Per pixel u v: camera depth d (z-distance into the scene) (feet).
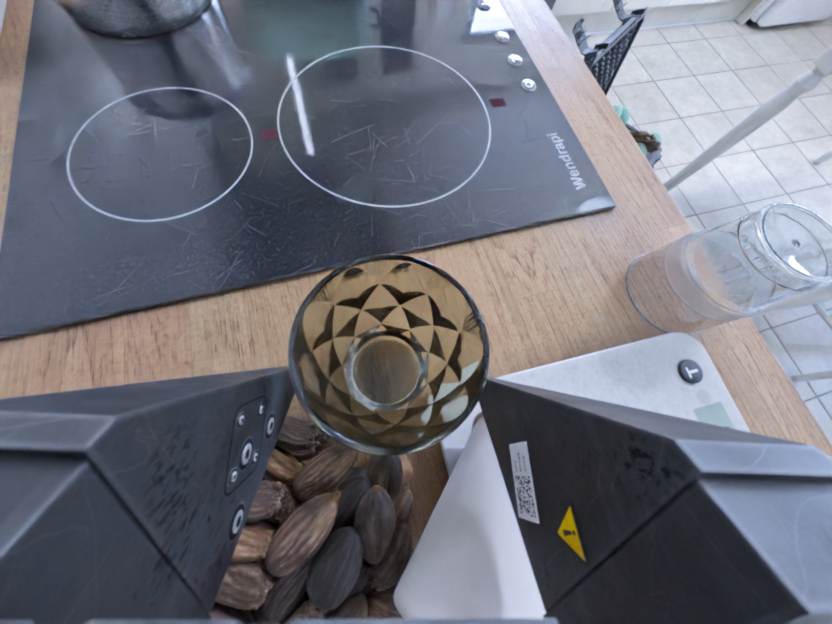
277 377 0.346
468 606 0.327
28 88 0.887
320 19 1.089
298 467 0.478
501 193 0.902
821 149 5.580
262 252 0.779
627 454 0.181
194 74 0.956
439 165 0.917
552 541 0.247
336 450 0.487
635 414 0.218
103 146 0.843
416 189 0.882
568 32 5.978
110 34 0.973
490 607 0.325
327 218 0.827
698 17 6.452
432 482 0.658
